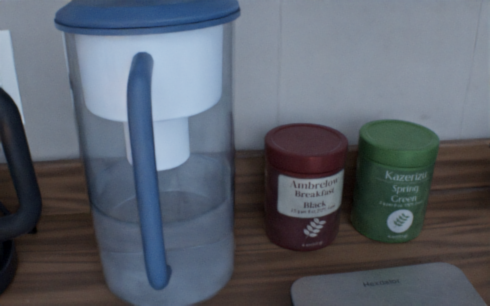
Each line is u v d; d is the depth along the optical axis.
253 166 0.583
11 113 0.389
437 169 0.616
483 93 0.610
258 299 0.453
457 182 0.629
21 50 0.519
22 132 0.403
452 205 0.599
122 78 0.349
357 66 0.575
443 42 0.573
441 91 0.601
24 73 0.531
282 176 0.488
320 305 0.403
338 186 0.500
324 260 0.506
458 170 0.621
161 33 0.322
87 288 0.463
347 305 0.403
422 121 0.617
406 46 0.570
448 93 0.604
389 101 0.599
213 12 0.340
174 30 0.324
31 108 0.550
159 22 0.319
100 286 0.467
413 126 0.540
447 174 0.621
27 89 0.540
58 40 0.520
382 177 0.500
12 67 0.521
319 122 0.601
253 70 0.563
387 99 0.598
